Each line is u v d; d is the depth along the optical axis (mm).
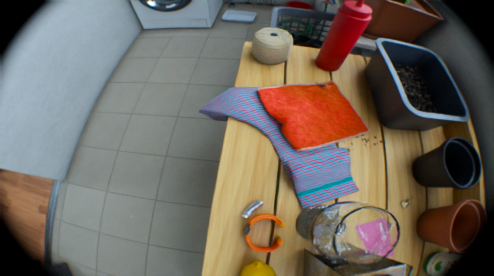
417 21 359
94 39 1096
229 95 360
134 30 1506
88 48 1074
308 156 309
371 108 377
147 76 1377
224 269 262
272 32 360
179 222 1001
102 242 928
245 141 346
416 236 276
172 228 986
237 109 352
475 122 297
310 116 348
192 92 1319
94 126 1215
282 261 268
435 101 344
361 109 375
